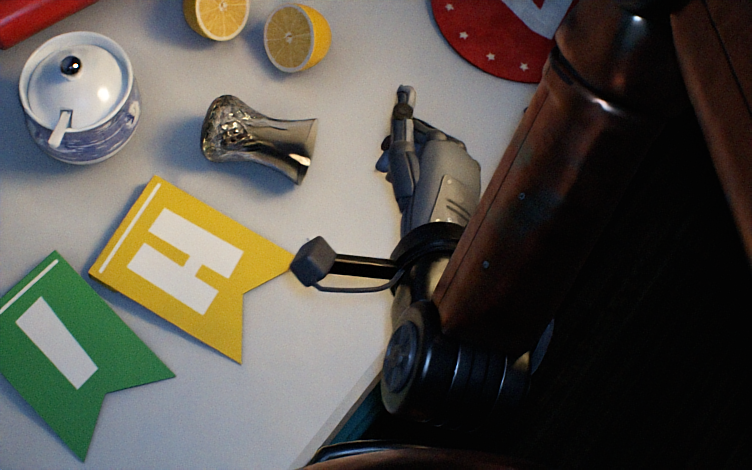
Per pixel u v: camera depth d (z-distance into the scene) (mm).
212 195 1137
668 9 558
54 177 1138
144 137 1157
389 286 790
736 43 499
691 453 1822
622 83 614
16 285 1078
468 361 725
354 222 1132
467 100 1185
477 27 1212
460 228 809
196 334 1079
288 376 1074
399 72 1194
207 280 1097
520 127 685
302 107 1176
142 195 1116
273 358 1080
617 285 1923
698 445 1827
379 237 1127
